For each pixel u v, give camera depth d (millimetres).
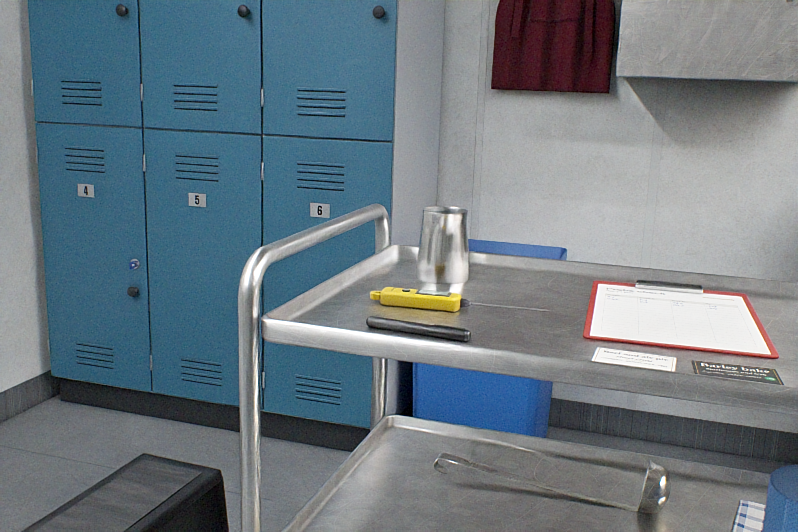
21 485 2313
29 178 2730
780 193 2458
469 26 2645
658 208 2575
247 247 2504
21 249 2728
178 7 2417
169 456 2514
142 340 2693
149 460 1606
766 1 2113
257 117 2408
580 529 1214
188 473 1556
